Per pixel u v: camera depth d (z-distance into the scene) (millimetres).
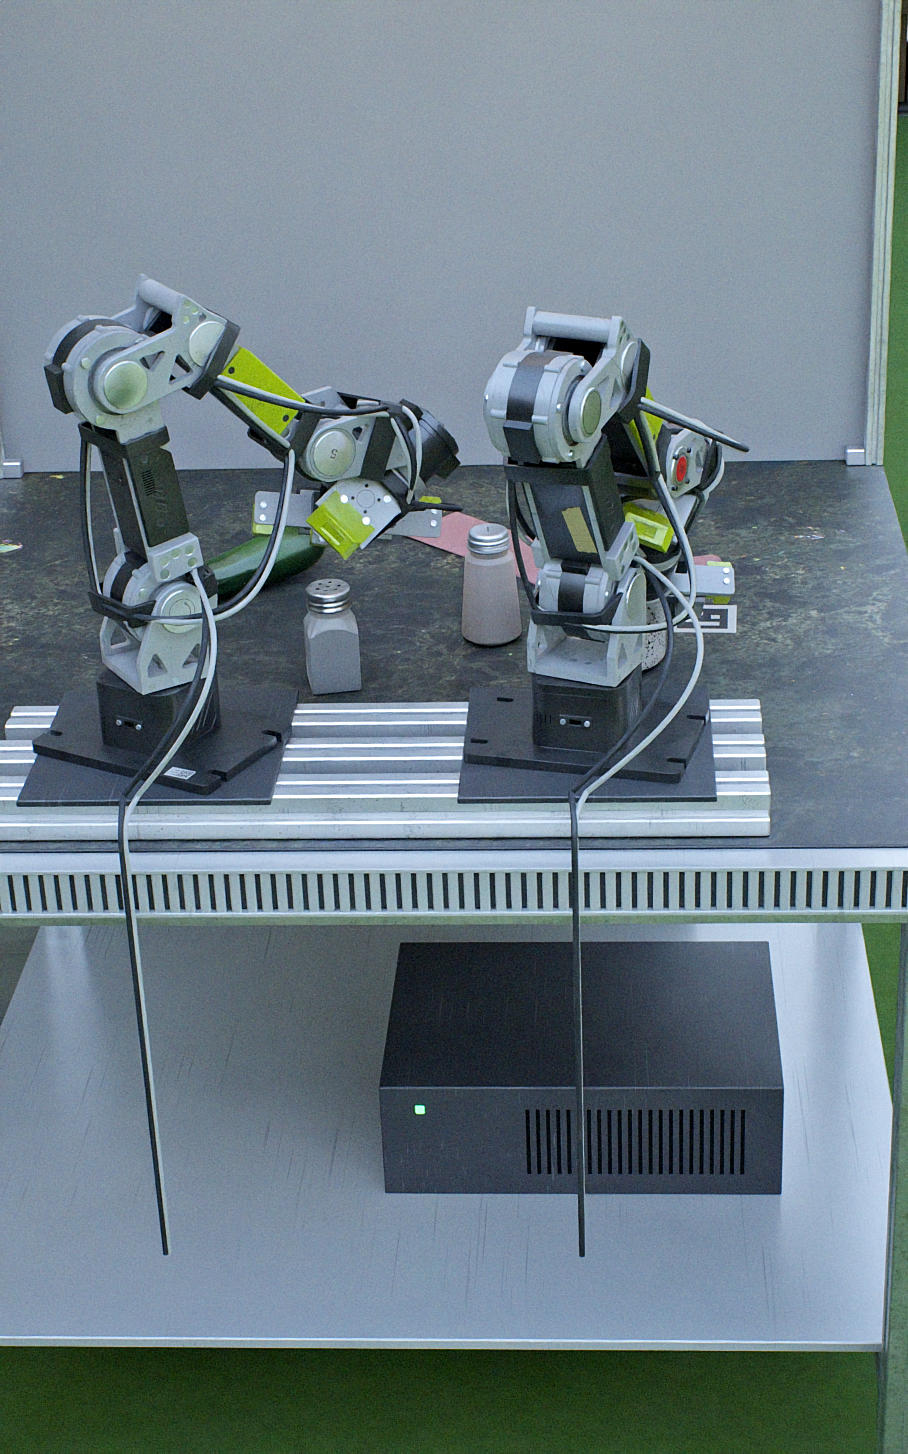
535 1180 2501
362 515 2085
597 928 2967
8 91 2647
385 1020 2804
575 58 2602
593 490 1922
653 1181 2494
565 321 1910
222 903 2020
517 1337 2316
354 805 2022
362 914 2017
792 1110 2622
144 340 1925
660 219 2672
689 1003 2577
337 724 2139
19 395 2797
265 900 2017
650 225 2675
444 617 2431
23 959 3200
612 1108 2458
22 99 2650
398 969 2657
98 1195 2533
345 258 2709
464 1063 2494
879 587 2459
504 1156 2490
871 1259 2399
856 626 2378
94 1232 2479
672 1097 2448
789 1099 2640
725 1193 2496
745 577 2493
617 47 2595
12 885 2026
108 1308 2374
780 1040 2740
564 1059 2494
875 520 2617
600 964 2651
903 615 2397
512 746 2053
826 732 2180
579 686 2018
